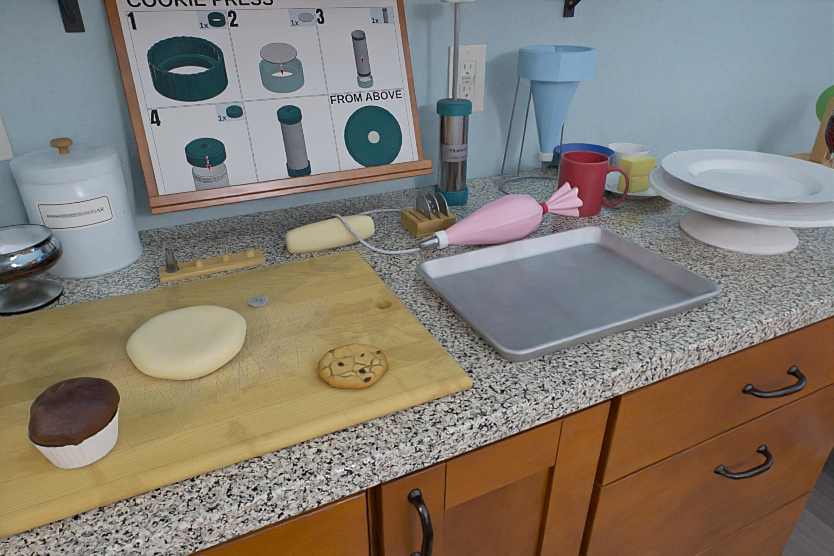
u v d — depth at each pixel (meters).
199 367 0.539
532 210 0.851
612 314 0.686
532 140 1.201
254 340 0.608
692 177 0.861
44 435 0.419
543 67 0.939
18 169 0.705
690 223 0.913
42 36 0.767
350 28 0.892
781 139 1.575
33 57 0.772
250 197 0.837
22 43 0.761
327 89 0.888
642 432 0.692
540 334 0.647
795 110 1.547
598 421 0.638
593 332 0.611
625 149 1.255
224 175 0.839
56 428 0.420
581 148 1.230
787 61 1.447
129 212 0.804
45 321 0.643
